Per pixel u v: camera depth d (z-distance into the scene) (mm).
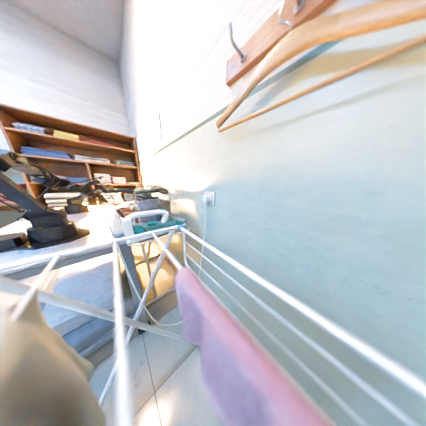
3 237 429
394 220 204
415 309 204
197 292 151
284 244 353
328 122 242
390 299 222
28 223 684
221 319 121
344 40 210
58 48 1255
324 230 277
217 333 115
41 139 1224
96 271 866
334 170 248
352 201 237
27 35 1133
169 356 626
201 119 533
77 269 880
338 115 231
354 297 259
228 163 460
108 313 299
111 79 1558
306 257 315
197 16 448
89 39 1310
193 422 454
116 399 497
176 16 538
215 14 390
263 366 90
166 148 882
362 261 241
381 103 194
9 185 357
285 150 308
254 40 302
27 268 353
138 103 1218
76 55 1338
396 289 215
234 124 353
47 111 1303
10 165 337
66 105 1375
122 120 1726
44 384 115
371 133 206
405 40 171
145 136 1238
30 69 1183
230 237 526
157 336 706
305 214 300
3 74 1104
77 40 1319
